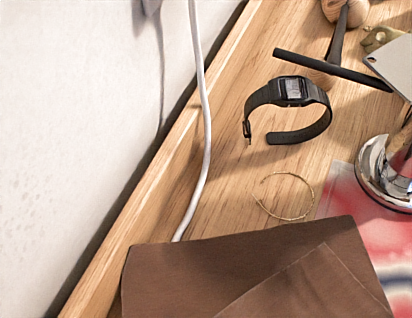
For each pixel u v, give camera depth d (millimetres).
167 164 337
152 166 335
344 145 405
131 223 306
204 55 434
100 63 258
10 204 220
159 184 333
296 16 524
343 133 414
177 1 334
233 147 407
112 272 297
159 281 324
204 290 325
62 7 210
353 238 346
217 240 349
